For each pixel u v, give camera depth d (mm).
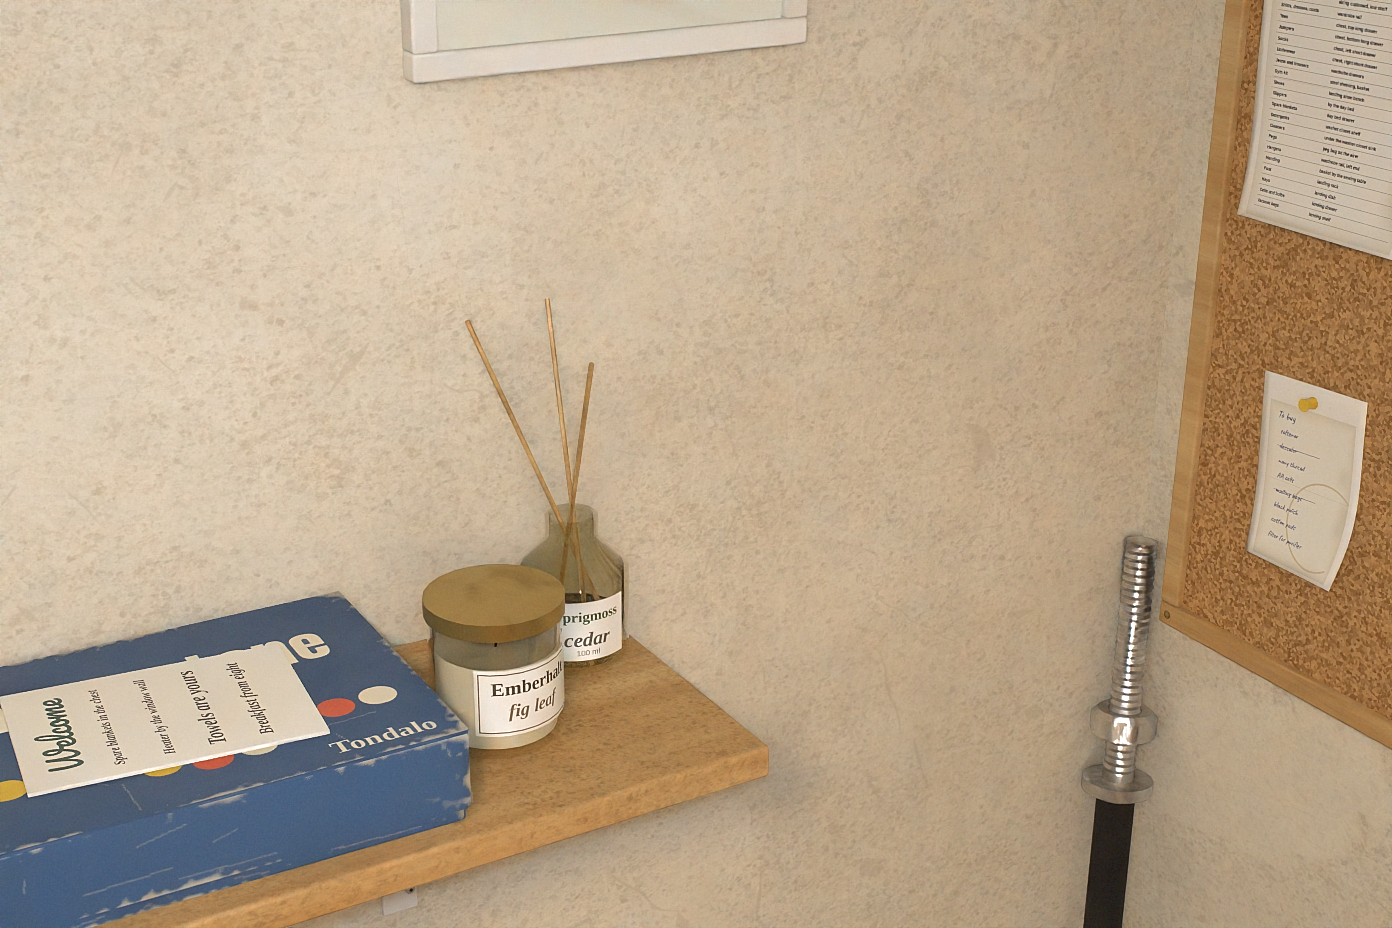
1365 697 1371
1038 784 1584
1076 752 1595
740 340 1285
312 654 1095
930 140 1312
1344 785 1416
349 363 1145
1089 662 1567
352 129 1099
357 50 1085
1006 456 1445
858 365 1344
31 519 1077
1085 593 1538
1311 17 1298
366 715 1033
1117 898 1593
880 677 1452
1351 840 1421
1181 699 1547
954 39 1295
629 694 1168
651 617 1323
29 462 1066
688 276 1248
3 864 912
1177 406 1489
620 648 1196
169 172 1053
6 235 1020
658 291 1240
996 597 1488
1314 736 1433
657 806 1085
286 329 1118
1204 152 1416
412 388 1172
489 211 1160
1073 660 1557
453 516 1216
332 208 1108
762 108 1235
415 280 1150
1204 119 1410
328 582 1186
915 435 1392
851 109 1271
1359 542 1350
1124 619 1541
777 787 1435
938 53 1292
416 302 1155
